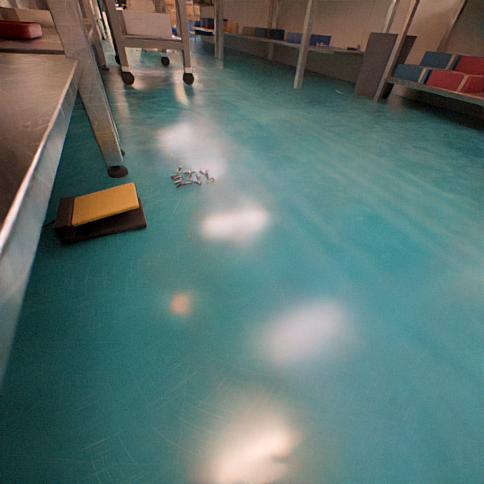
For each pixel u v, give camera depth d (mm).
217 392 262
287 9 2583
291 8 2526
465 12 1335
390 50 1428
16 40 563
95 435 228
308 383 275
